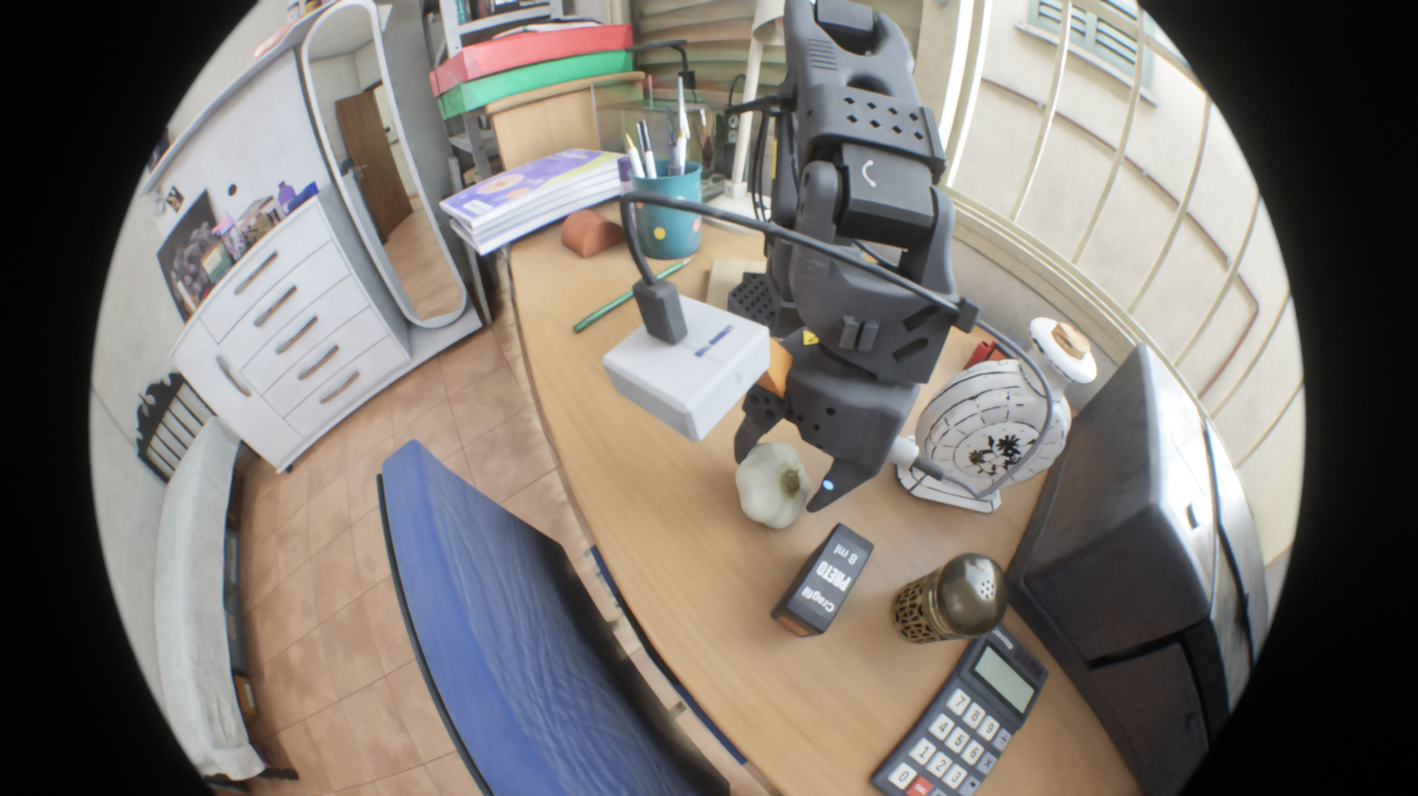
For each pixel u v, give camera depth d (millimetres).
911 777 109
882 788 110
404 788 482
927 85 228
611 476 235
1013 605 159
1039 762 92
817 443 148
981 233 287
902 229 97
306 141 600
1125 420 125
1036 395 134
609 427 258
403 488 185
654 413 103
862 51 114
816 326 122
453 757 602
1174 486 67
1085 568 106
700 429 94
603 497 226
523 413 1316
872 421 130
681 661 169
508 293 1819
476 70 321
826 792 119
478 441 1243
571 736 147
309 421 1130
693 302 110
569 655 225
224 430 854
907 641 164
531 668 170
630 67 498
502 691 127
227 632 460
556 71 422
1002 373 148
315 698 568
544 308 346
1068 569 117
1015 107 832
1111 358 210
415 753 576
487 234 403
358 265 1034
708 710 154
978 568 128
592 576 969
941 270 101
